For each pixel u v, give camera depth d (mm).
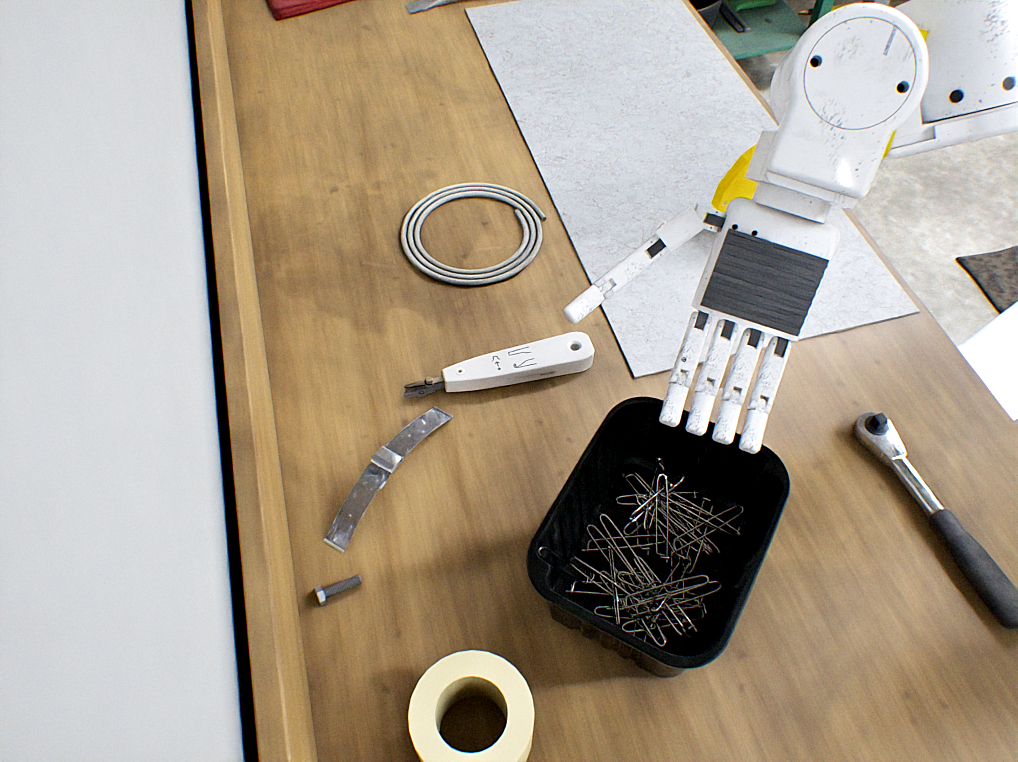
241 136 964
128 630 339
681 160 931
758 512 637
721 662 597
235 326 659
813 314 793
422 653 601
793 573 637
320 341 778
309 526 662
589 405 733
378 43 1080
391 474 691
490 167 929
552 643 605
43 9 412
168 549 420
